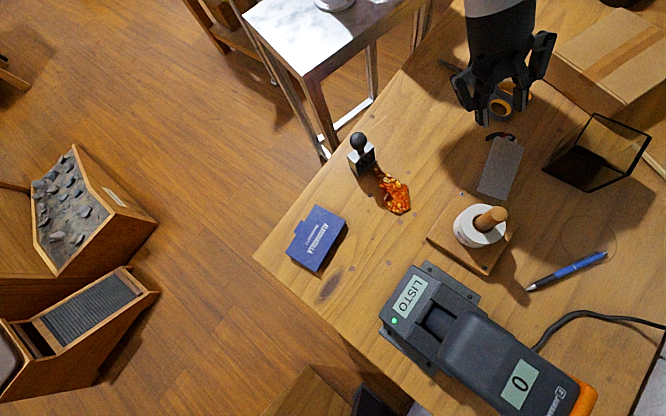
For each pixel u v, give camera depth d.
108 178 1.651
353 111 1.404
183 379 1.244
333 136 0.909
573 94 0.464
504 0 0.276
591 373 0.351
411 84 0.542
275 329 1.249
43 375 1.061
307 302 0.438
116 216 1.302
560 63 0.452
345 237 0.462
